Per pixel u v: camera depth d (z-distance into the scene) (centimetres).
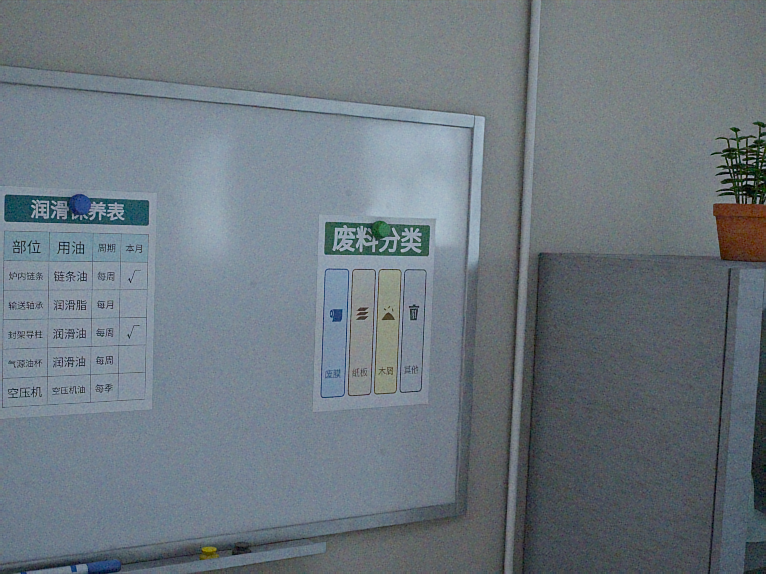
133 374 136.5
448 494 166.1
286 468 149.9
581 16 174.2
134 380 136.6
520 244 170.0
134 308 135.8
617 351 157.2
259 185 143.9
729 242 168.4
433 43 158.8
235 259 143.0
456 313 163.9
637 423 153.6
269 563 151.1
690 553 144.7
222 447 144.3
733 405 139.1
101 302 133.4
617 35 179.0
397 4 154.8
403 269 157.8
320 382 151.7
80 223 131.1
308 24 147.2
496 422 171.7
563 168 174.9
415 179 157.7
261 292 145.5
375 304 155.7
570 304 166.4
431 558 166.9
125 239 134.4
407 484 161.6
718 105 194.2
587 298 162.9
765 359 206.0
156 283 137.2
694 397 144.1
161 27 135.8
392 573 163.0
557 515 169.3
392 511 160.3
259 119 143.1
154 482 139.3
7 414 128.2
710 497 141.6
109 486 136.0
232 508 145.9
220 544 144.7
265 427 147.6
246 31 142.2
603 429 159.9
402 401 159.8
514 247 170.6
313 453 152.1
